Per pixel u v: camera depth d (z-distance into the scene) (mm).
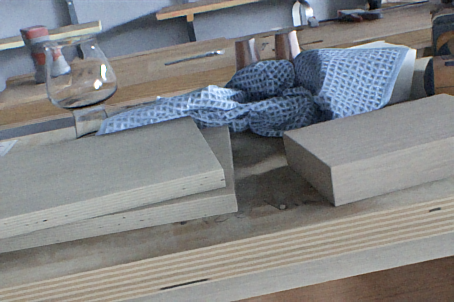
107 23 4236
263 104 837
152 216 627
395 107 718
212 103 830
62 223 622
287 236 574
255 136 842
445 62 804
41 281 563
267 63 934
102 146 780
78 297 578
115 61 2495
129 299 614
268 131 828
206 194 631
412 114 685
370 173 595
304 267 623
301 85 899
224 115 840
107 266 567
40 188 673
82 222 625
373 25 2255
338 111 791
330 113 793
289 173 699
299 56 899
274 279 624
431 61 815
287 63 928
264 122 863
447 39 922
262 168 728
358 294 806
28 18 4167
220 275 586
